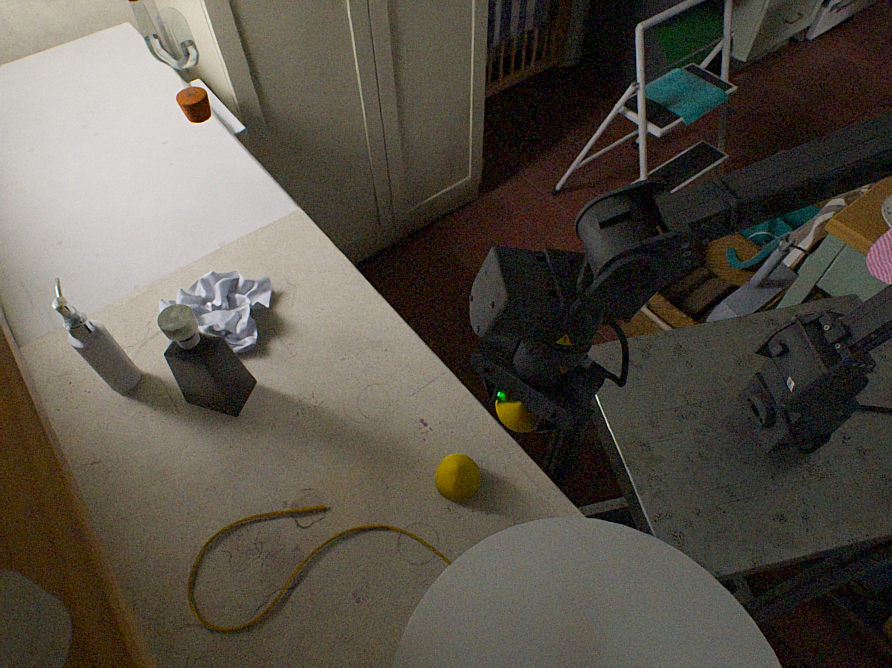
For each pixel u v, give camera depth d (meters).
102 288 1.032
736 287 1.905
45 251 1.084
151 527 0.745
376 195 1.988
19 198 1.166
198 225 1.114
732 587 1.301
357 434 0.810
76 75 1.403
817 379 0.641
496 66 2.890
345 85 1.642
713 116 2.636
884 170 0.434
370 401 0.839
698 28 2.539
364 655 0.659
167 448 0.805
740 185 0.447
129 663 0.283
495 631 0.430
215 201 1.149
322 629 0.675
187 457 0.797
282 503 0.758
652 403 0.835
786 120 2.608
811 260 1.139
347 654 0.660
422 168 2.050
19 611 0.293
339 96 1.654
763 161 0.450
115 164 1.218
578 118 2.647
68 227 1.118
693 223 0.450
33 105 1.339
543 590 0.445
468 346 1.975
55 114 1.318
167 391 0.855
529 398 0.561
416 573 0.707
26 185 1.187
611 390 0.848
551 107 2.697
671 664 0.415
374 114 1.761
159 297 0.953
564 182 2.290
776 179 0.438
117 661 0.283
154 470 0.787
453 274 2.152
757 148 2.507
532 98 2.738
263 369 0.872
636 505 0.777
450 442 0.801
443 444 0.800
